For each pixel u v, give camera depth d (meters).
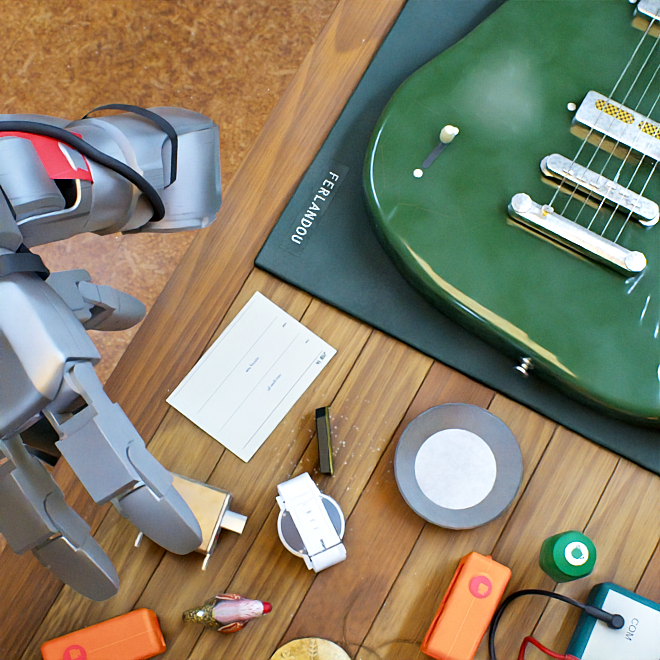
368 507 0.932
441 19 1.015
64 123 0.787
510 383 0.947
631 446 0.938
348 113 0.994
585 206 0.934
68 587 0.914
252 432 0.940
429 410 0.926
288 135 0.998
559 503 0.935
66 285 0.667
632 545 0.929
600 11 0.971
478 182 0.937
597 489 0.938
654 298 0.919
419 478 0.932
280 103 1.004
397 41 1.010
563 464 0.942
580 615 0.917
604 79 0.958
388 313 0.958
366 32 1.020
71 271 0.676
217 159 0.790
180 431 0.942
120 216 0.729
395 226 0.927
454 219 0.930
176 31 1.995
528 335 0.910
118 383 0.949
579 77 0.958
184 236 1.917
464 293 0.917
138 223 0.743
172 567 0.918
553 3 0.972
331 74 1.010
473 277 0.920
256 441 0.939
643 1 0.960
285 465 0.937
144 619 0.862
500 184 0.937
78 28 1.993
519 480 0.915
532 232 0.929
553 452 0.944
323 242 0.969
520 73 0.958
